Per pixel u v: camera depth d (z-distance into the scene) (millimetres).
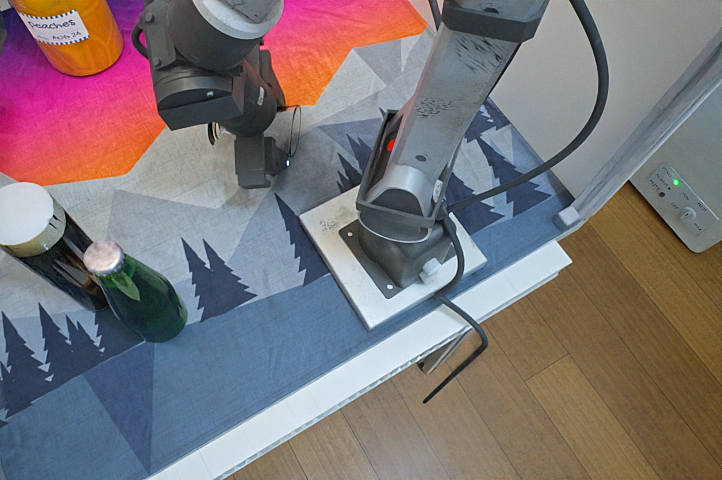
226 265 597
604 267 1534
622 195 1626
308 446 1323
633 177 1585
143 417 533
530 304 1483
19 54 697
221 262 598
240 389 547
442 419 1359
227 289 586
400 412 1362
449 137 375
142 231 609
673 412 1386
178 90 391
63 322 566
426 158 404
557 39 551
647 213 1605
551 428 1360
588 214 613
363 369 562
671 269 1539
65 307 572
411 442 1335
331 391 552
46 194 430
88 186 628
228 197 629
